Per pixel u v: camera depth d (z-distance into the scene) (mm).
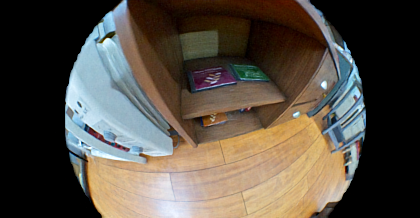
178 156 465
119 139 146
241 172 419
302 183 295
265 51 263
